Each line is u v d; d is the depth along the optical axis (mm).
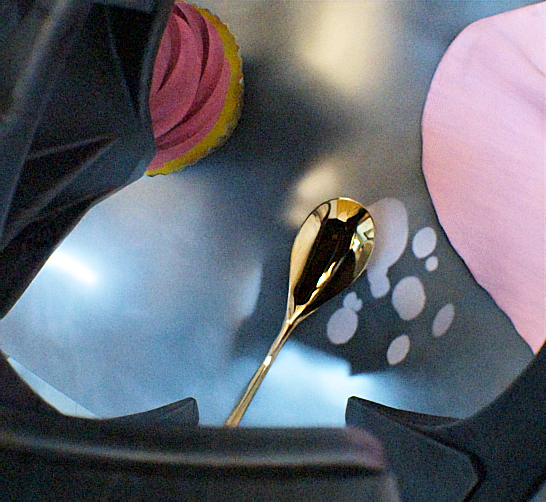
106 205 172
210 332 169
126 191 169
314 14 145
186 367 173
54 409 50
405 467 78
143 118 90
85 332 182
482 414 51
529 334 141
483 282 142
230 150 158
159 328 173
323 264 154
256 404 169
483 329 147
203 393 173
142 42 54
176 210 165
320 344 160
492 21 128
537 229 136
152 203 167
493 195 138
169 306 171
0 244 52
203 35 117
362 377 158
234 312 166
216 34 121
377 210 150
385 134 146
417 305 150
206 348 170
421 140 144
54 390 1102
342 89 147
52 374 190
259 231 160
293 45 148
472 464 51
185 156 131
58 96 61
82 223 175
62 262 180
